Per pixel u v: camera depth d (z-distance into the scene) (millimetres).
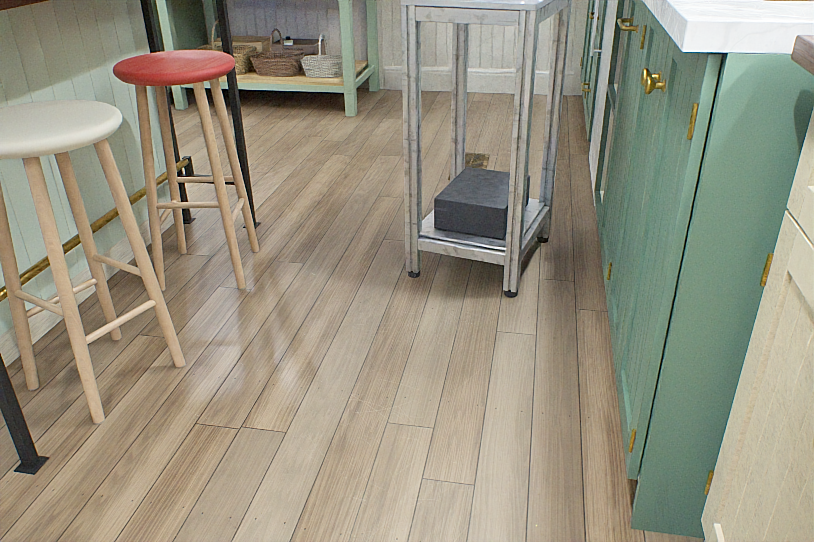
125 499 1371
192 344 1845
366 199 2706
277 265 2233
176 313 1984
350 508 1343
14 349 1789
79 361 1500
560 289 2070
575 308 1975
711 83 905
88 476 1428
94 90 2020
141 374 1732
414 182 1985
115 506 1356
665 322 1086
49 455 1484
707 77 902
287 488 1390
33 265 1718
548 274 2153
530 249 2305
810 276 807
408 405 1611
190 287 2115
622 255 1624
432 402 1619
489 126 3529
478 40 4005
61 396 1660
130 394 1662
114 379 1715
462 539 1274
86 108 1489
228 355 1798
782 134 904
